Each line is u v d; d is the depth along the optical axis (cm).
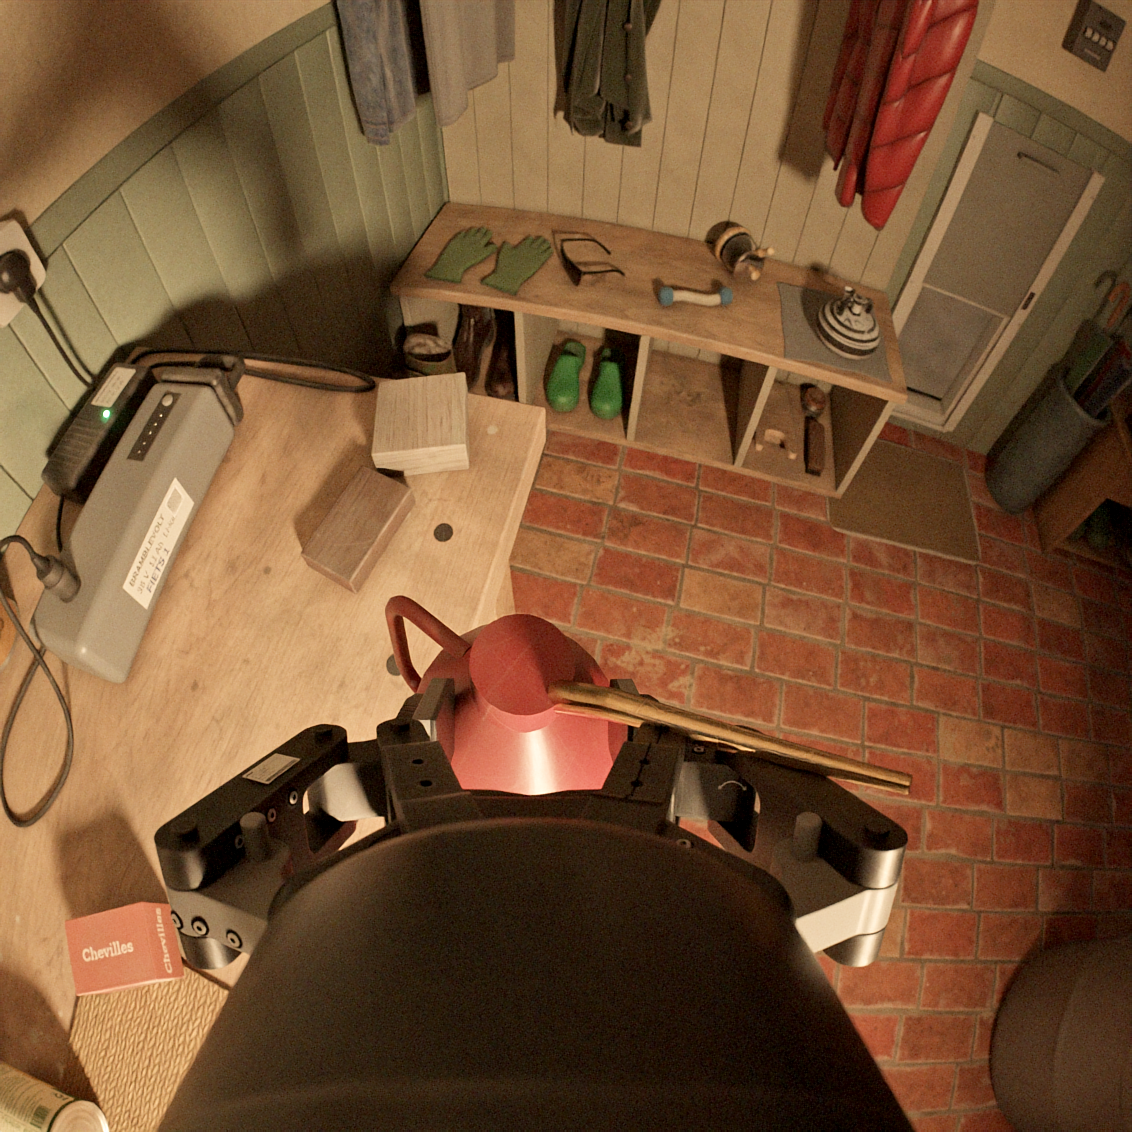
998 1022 92.5
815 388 169.2
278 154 83.7
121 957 30.1
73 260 51.7
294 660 46.3
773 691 136.6
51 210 46.1
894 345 129.9
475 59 94.0
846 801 10.1
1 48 31.5
